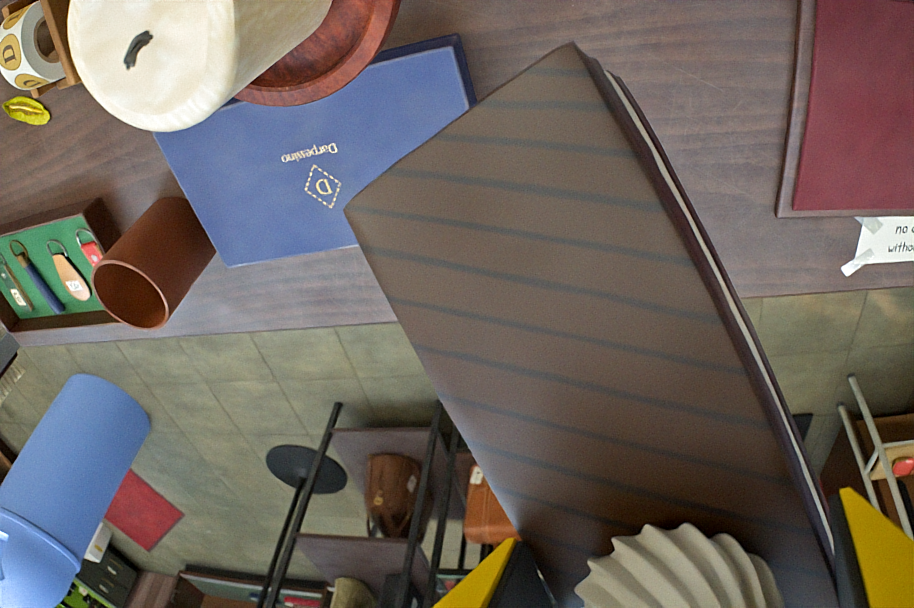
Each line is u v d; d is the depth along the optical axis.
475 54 0.355
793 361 1.704
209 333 0.567
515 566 0.099
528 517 0.104
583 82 0.081
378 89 0.333
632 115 0.099
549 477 0.100
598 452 0.095
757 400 0.082
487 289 0.096
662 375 0.087
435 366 0.104
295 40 0.125
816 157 0.352
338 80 0.147
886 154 0.339
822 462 2.031
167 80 0.096
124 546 3.696
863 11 0.281
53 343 0.625
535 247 0.091
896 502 1.336
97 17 0.087
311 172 0.377
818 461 2.029
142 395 2.295
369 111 0.344
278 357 1.994
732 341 0.081
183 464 2.642
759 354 0.105
